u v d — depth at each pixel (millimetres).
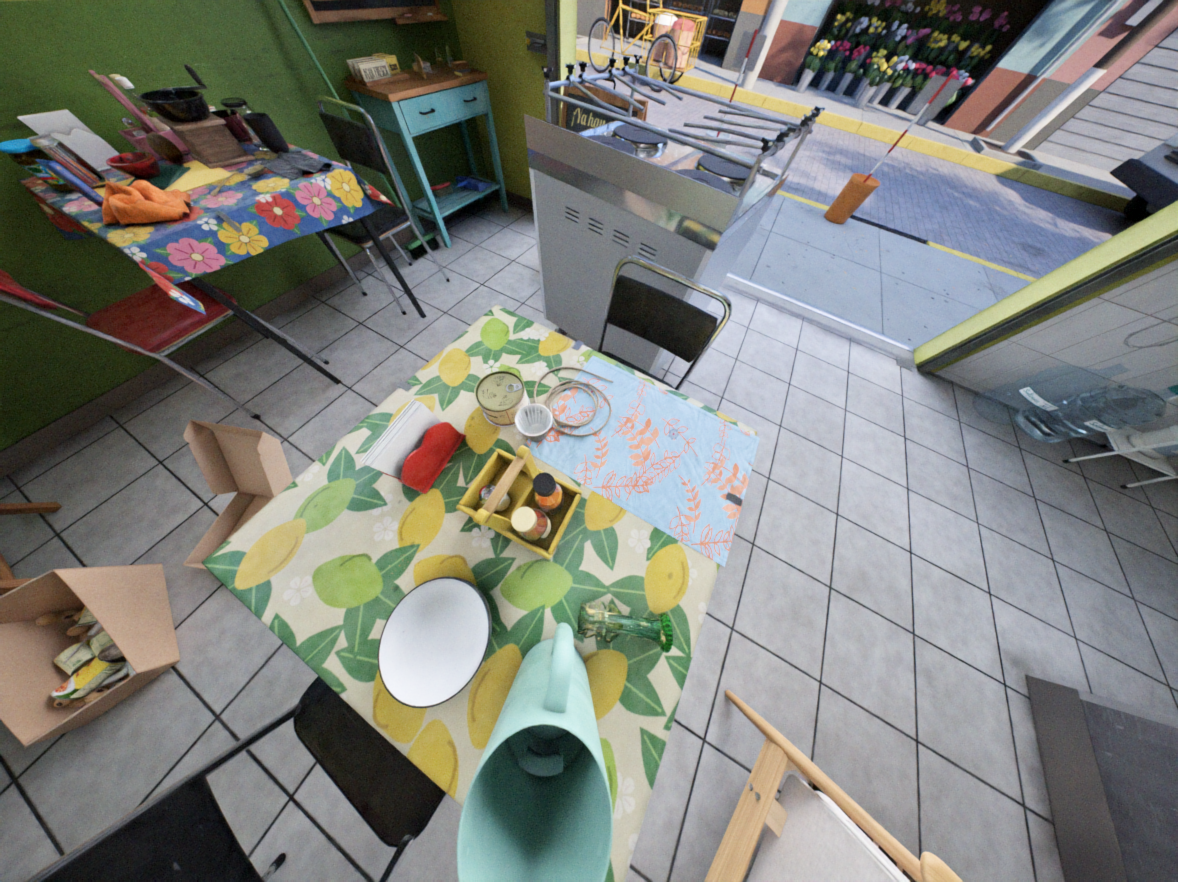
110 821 684
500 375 509
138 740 757
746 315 1916
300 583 381
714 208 653
